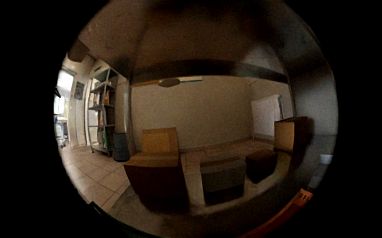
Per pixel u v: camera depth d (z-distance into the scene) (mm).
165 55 364
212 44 323
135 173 231
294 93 612
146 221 90
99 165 574
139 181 229
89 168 377
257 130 1333
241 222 86
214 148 1509
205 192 268
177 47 324
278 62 383
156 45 282
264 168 308
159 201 209
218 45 329
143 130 1402
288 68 414
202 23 204
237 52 372
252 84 1427
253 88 1421
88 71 1146
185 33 248
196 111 1535
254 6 85
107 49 175
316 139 219
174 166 257
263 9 81
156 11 122
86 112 1274
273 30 158
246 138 1589
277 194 127
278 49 263
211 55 408
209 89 1590
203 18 181
